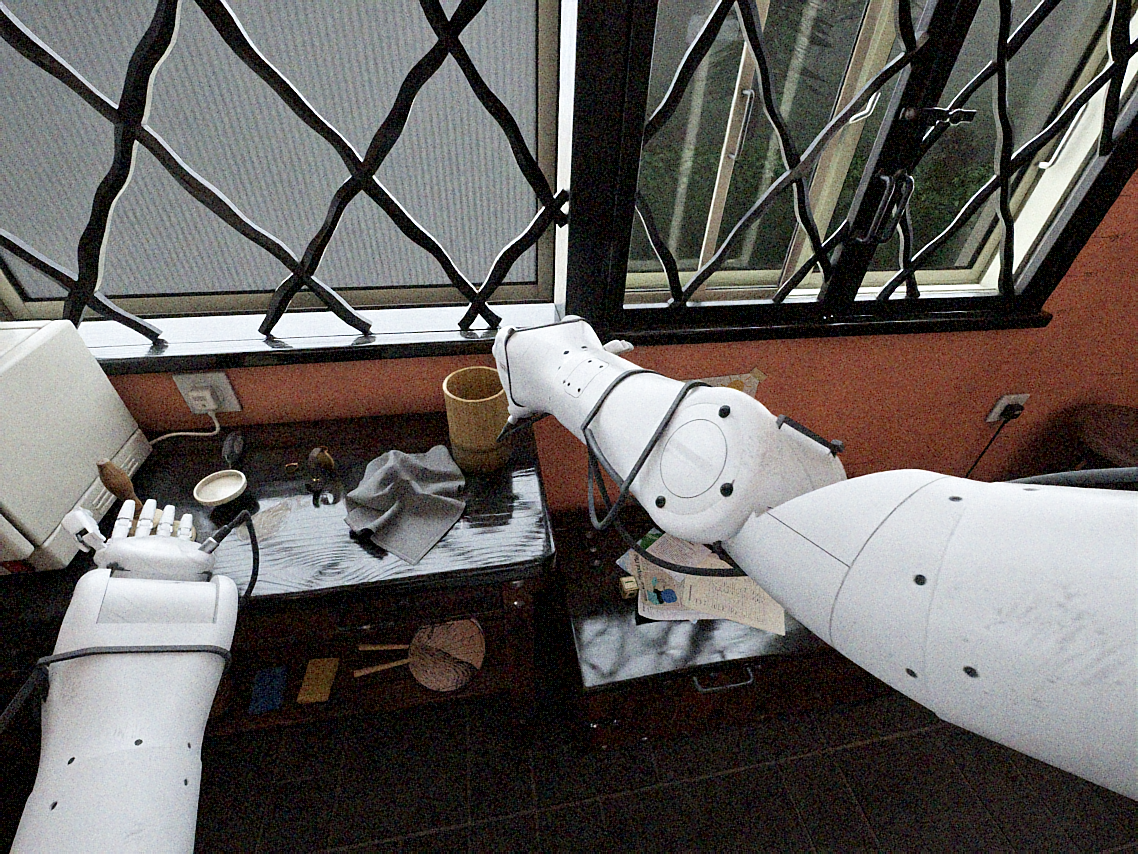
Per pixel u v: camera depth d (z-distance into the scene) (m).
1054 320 1.107
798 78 0.755
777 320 0.951
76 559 0.659
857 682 1.149
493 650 1.174
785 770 1.170
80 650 0.295
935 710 0.171
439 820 1.069
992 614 0.147
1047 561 0.142
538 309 0.948
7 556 0.570
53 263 0.707
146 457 0.799
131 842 0.242
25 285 0.818
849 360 1.074
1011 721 0.146
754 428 0.238
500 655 1.165
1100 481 0.184
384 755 1.163
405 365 0.894
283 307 0.795
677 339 0.906
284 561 0.671
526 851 1.033
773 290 0.982
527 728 1.125
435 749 1.178
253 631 0.723
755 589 1.047
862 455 1.294
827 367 1.076
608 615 0.986
